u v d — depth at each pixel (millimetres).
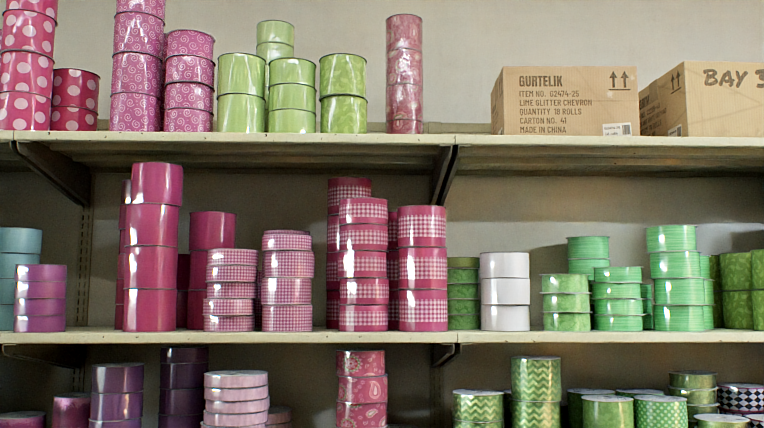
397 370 2069
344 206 1710
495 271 1719
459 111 2320
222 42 2320
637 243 2146
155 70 1742
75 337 1597
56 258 2074
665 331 1708
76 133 1658
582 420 1760
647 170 2151
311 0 2351
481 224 2136
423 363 2075
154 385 2038
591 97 1832
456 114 2318
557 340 1637
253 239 2104
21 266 1633
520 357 1737
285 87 1714
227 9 2336
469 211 2139
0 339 1590
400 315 1705
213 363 2052
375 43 2340
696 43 2383
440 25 2357
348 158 1944
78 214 2094
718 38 2388
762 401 1833
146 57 1724
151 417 2026
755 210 2174
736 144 1716
